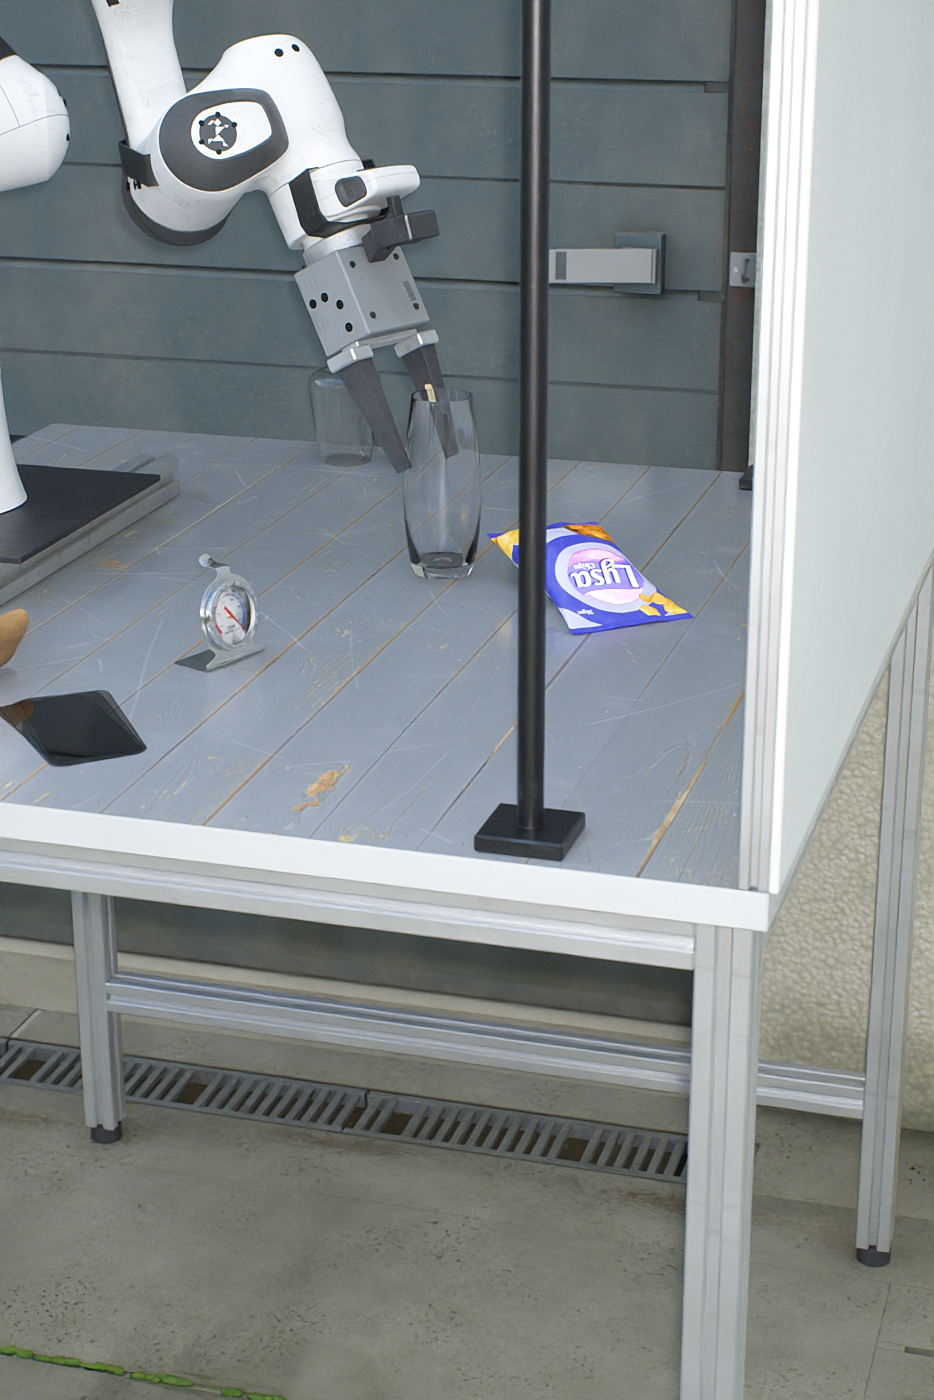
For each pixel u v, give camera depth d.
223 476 2.508
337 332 2.130
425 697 1.871
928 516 2.185
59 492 2.268
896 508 1.939
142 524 2.336
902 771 2.531
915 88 1.794
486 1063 2.782
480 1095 3.091
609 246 2.929
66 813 1.660
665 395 2.969
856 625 1.768
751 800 1.510
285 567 2.200
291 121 2.113
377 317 2.123
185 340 3.125
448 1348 2.578
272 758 1.749
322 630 2.027
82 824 1.659
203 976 3.411
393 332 2.154
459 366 3.032
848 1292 2.675
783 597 1.460
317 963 3.373
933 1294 2.671
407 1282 2.695
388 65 2.933
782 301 1.403
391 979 3.347
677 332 2.939
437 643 1.994
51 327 3.172
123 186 2.201
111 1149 2.967
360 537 2.292
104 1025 2.921
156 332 3.132
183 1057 3.188
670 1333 2.603
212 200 2.104
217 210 2.136
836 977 2.970
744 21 2.774
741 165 2.828
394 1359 2.560
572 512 2.373
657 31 2.830
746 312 2.882
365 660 1.954
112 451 2.609
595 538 2.114
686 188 2.880
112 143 3.065
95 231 3.111
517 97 2.901
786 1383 2.519
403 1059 3.182
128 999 2.909
